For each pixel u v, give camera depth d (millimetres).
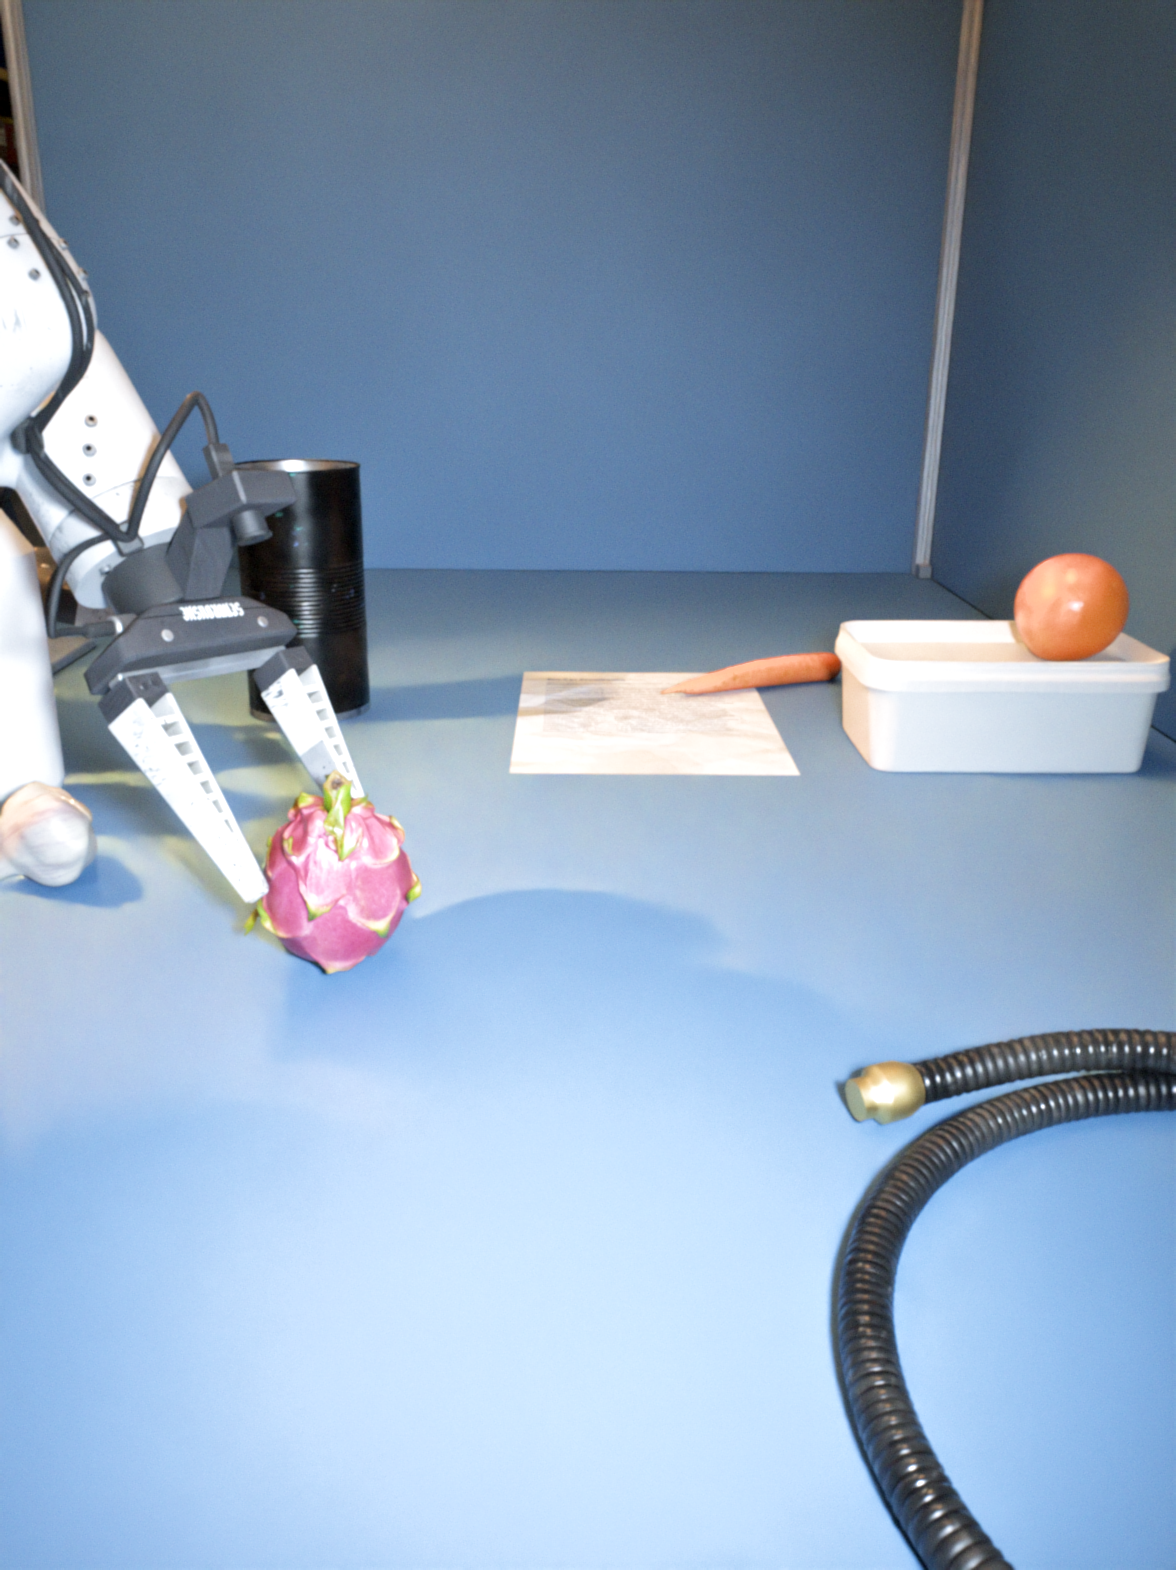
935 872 764
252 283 1617
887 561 1743
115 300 1621
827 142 1574
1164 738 1030
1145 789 912
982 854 792
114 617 606
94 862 763
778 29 1534
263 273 1614
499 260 1613
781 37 1537
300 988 619
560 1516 343
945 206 1594
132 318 1629
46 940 665
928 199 1597
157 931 676
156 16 1520
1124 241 1122
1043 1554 334
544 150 1573
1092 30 1195
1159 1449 367
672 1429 371
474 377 1658
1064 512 1255
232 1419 373
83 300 553
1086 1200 473
